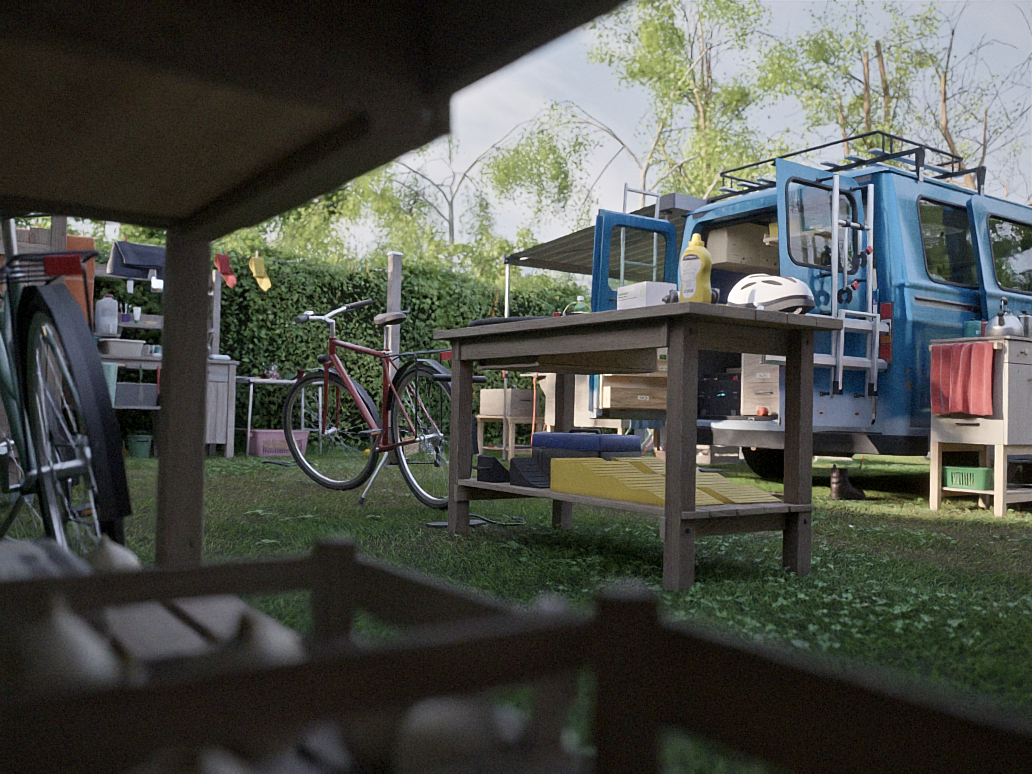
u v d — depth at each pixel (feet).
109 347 24.315
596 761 1.438
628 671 1.433
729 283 22.188
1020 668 5.772
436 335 11.335
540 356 9.926
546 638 1.398
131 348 24.599
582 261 27.971
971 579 8.746
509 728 1.650
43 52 2.033
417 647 1.272
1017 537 12.219
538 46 2.059
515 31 2.068
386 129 2.355
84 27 1.951
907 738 1.085
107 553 3.464
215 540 10.396
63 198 3.499
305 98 2.249
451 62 2.305
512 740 1.631
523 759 1.559
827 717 1.178
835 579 8.501
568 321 9.128
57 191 3.384
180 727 1.091
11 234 6.498
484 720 1.623
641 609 1.432
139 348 24.728
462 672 1.313
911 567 8.992
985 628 6.864
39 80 2.211
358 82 2.311
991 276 17.664
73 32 1.939
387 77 2.357
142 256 20.102
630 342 8.573
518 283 36.672
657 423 23.431
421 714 1.657
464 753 1.570
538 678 1.389
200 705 1.104
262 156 2.843
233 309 28.826
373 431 14.294
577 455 10.729
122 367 24.404
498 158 60.950
